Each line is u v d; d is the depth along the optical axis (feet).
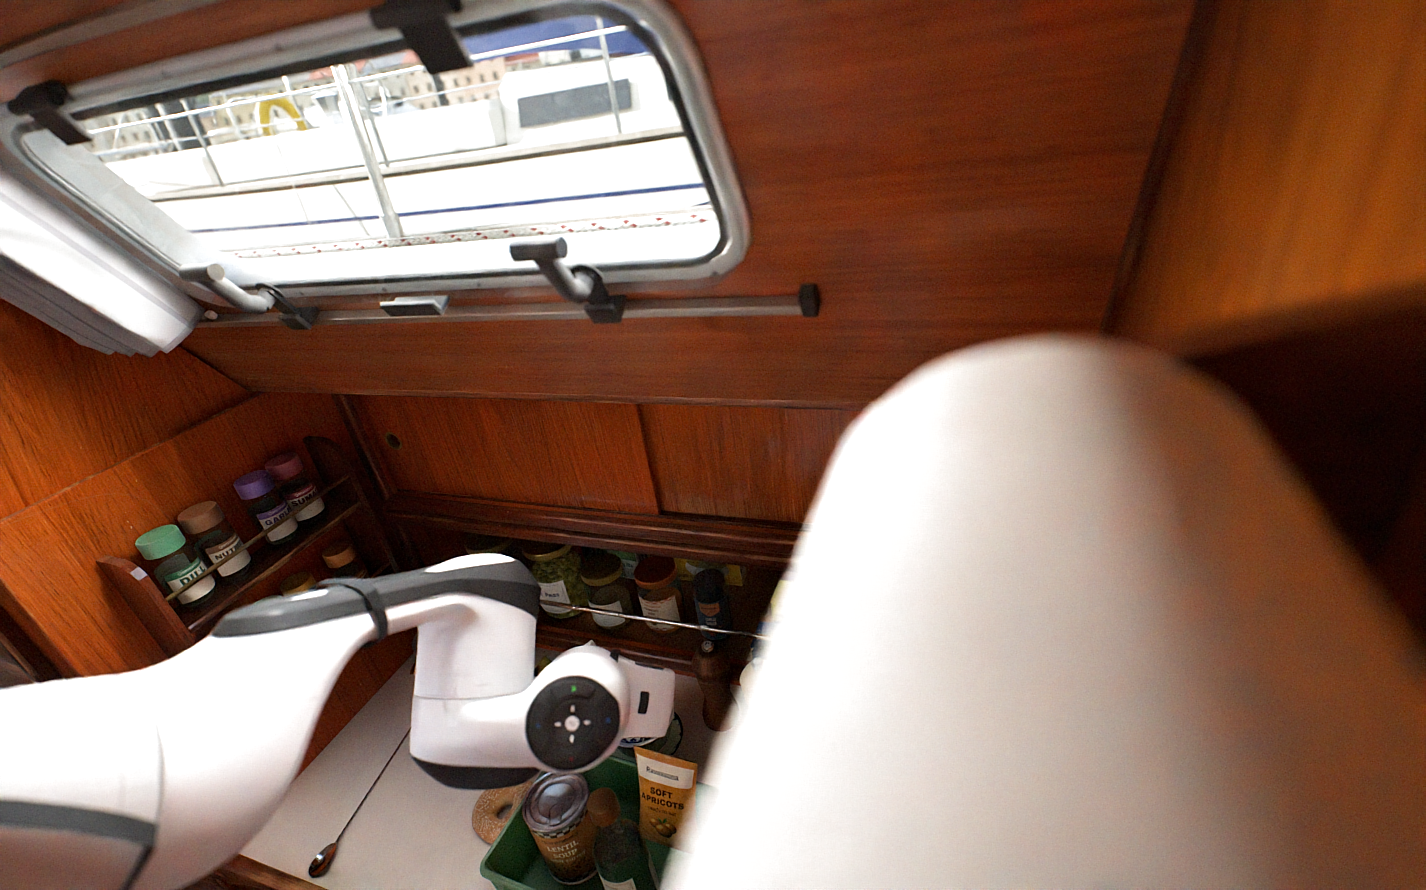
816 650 0.299
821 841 0.205
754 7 1.044
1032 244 1.334
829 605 0.323
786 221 1.424
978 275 1.440
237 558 2.679
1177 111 0.996
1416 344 0.408
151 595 2.362
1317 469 0.462
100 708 0.986
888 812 0.199
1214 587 0.244
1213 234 0.847
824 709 0.258
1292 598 0.249
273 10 1.232
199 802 1.030
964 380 0.437
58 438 2.332
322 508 3.037
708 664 2.881
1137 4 0.927
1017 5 0.961
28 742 0.891
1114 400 0.367
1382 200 0.493
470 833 2.788
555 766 1.590
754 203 1.399
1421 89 0.452
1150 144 1.099
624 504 3.000
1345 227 0.541
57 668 2.520
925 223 1.348
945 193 1.274
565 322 1.945
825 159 1.265
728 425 2.645
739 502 2.822
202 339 2.597
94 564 2.363
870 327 1.672
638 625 3.703
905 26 1.021
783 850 0.214
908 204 1.316
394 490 3.464
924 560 0.296
